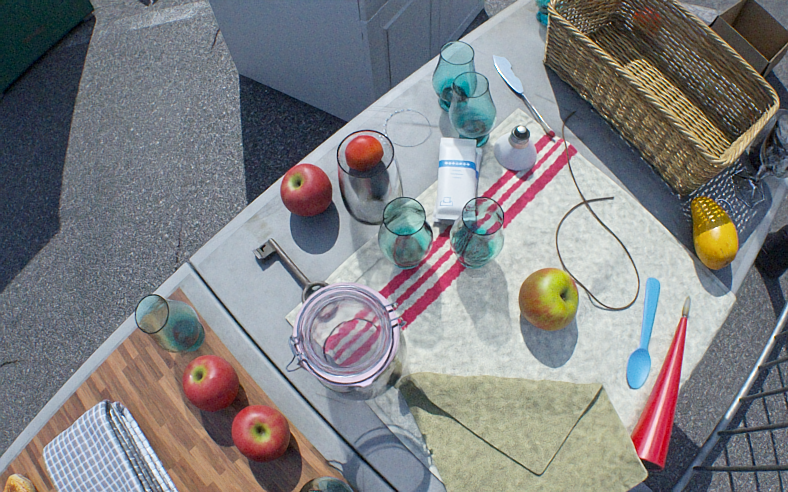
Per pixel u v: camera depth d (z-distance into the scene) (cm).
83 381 59.3
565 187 68.1
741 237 64.9
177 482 54.4
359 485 54.6
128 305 140.5
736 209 66.6
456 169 66.3
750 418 120.9
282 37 136.6
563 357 59.3
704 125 72.6
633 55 77.6
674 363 55.4
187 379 53.6
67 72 182.3
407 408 57.7
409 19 131.4
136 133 165.3
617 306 61.4
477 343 60.4
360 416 57.8
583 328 60.5
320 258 65.5
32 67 187.1
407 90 75.4
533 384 56.9
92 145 164.7
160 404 58.3
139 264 145.6
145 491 47.8
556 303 55.2
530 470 53.9
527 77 76.1
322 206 64.1
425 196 68.0
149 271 144.6
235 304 63.3
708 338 59.1
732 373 126.8
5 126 173.5
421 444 56.0
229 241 66.7
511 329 60.9
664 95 74.2
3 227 153.2
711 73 69.7
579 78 71.0
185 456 55.7
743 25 173.8
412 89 75.5
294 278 64.5
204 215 151.3
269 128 162.7
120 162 160.8
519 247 64.5
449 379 57.1
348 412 58.0
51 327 137.9
